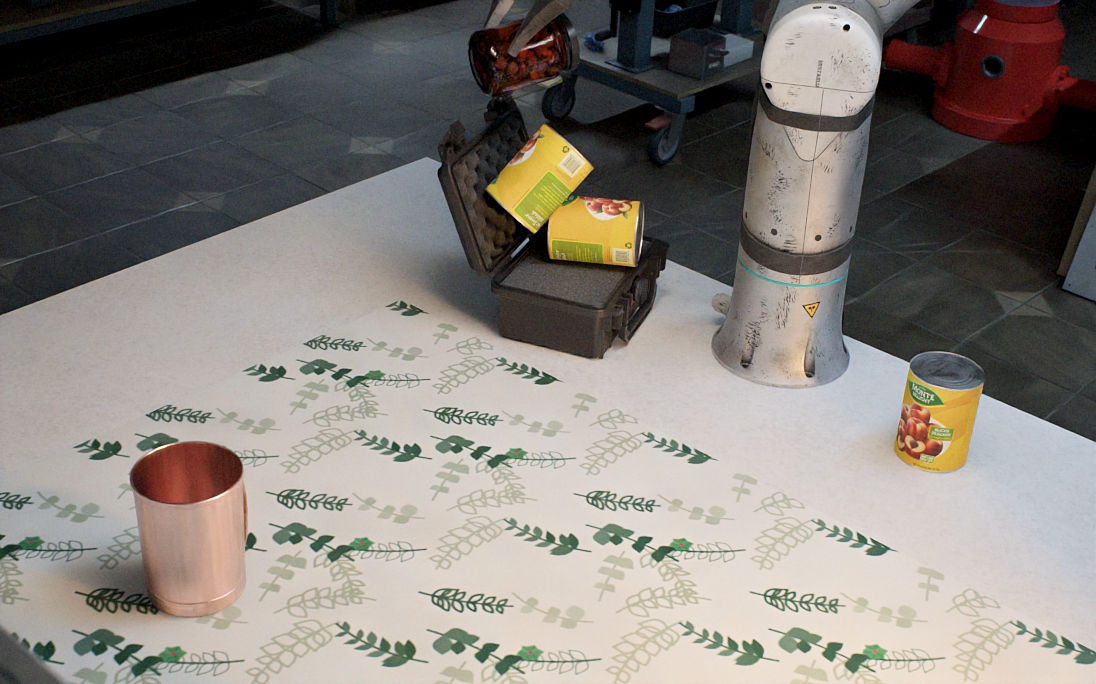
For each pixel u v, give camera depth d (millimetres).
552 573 1399
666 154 4285
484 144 1761
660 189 4155
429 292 1854
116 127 4329
